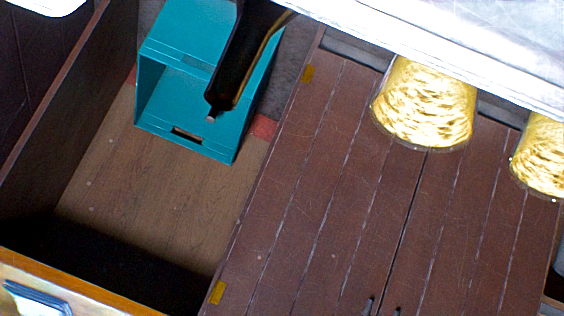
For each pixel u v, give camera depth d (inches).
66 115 81.97
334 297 70.80
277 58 92.45
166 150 99.36
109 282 91.18
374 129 78.81
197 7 85.38
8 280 69.69
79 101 84.71
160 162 98.53
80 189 95.19
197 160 99.56
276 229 72.52
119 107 100.65
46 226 92.57
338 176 75.90
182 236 95.06
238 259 70.67
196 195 97.58
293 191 74.46
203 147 96.59
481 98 85.53
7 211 75.51
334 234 73.33
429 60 15.78
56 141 82.29
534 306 73.97
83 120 89.73
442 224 76.07
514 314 73.27
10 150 87.82
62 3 18.65
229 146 97.28
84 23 95.43
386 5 15.87
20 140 72.41
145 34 97.92
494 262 75.13
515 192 78.75
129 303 66.28
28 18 76.90
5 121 82.43
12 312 81.73
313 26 85.17
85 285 66.24
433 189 77.22
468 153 79.65
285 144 76.33
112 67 92.88
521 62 15.89
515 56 15.81
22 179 76.03
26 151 73.64
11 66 77.70
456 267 74.19
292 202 73.90
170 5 84.86
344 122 78.52
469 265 74.52
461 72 15.77
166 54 82.26
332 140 77.42
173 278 92.73
